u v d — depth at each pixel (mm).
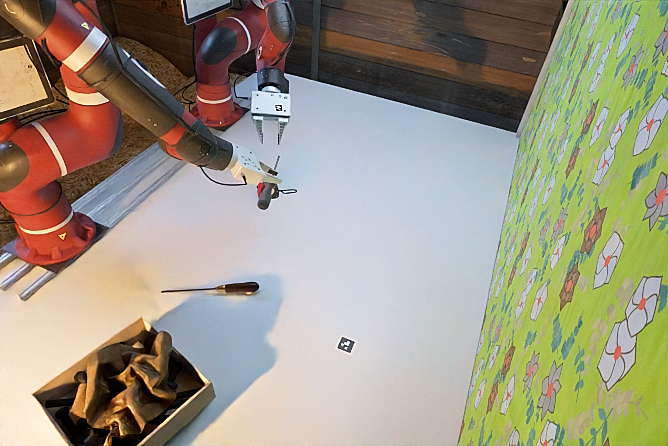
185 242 1330
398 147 1791
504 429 635
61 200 1175
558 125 1045
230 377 1030
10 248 1230
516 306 838
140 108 850
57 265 1199
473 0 2392
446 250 1383
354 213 1480
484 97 2698
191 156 961
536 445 487
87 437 864
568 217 680
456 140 1862
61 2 730
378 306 1208
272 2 1245
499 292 1087
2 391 965
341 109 1985
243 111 1861
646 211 410
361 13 2673
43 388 909
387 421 981
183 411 905
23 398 958
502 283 1088
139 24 3347
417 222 1469
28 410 940
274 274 1264
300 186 1564
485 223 1489
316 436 946
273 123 1858
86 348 1056
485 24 2444
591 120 739
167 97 879
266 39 1301
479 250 1394
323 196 1533
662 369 300
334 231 1410
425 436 962
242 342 1099
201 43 1595
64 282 1191
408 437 958
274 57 1339
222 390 1006
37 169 994
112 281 1206
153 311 1146
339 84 3023
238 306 1176
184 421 929
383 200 1540
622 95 608
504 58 2516
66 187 2589
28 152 972
